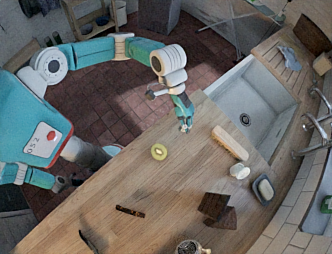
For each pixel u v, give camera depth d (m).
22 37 1.047
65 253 0.362
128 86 1.611
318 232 0.301
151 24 1.805
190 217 0.466
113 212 0.441
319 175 0.411
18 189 1.059
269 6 1.200
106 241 0.406
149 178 0.491
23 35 1.040
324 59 0.740
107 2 1.592
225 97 0.922
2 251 0.415
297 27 0.959
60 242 0.373
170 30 1.919
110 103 1.527
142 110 1.544
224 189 0.507
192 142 0.545
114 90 1.577
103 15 1.712
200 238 0.445
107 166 0.484
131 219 0.442
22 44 1.112
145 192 0.475
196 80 1.740
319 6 0.708
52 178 0.486
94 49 0.316
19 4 0.706
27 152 0.263
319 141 0.546
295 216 0.384
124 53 0.384
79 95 1.513
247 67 0.906
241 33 1.810
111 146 1.248
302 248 0.255
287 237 0.341
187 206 0.476
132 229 0.432
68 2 0.965
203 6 1.906
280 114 0.907
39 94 0.238
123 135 1.446
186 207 0.475
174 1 1.441
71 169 1.278
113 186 0.467
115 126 1.460
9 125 0.179
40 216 1.070
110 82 1.602
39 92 0.236
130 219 0.442
